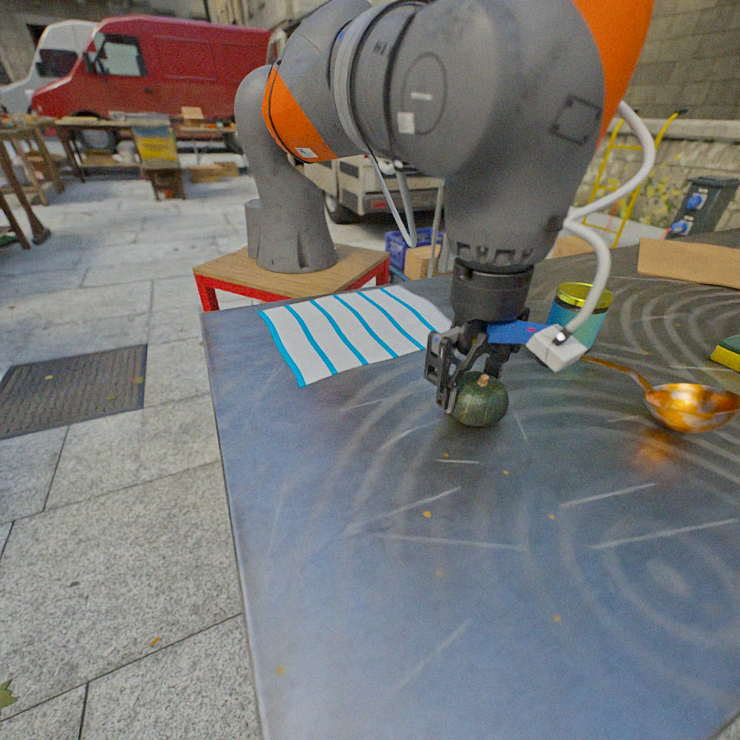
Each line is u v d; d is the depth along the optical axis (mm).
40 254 3305
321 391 483
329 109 436
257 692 237
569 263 910
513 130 242
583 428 438
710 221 2548
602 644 263
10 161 5097
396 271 2689
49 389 1807
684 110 2586
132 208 4771
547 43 220
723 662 257
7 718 865
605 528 334
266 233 1003
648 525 338
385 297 724
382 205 3522
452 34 226
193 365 1991
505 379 514
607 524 337
